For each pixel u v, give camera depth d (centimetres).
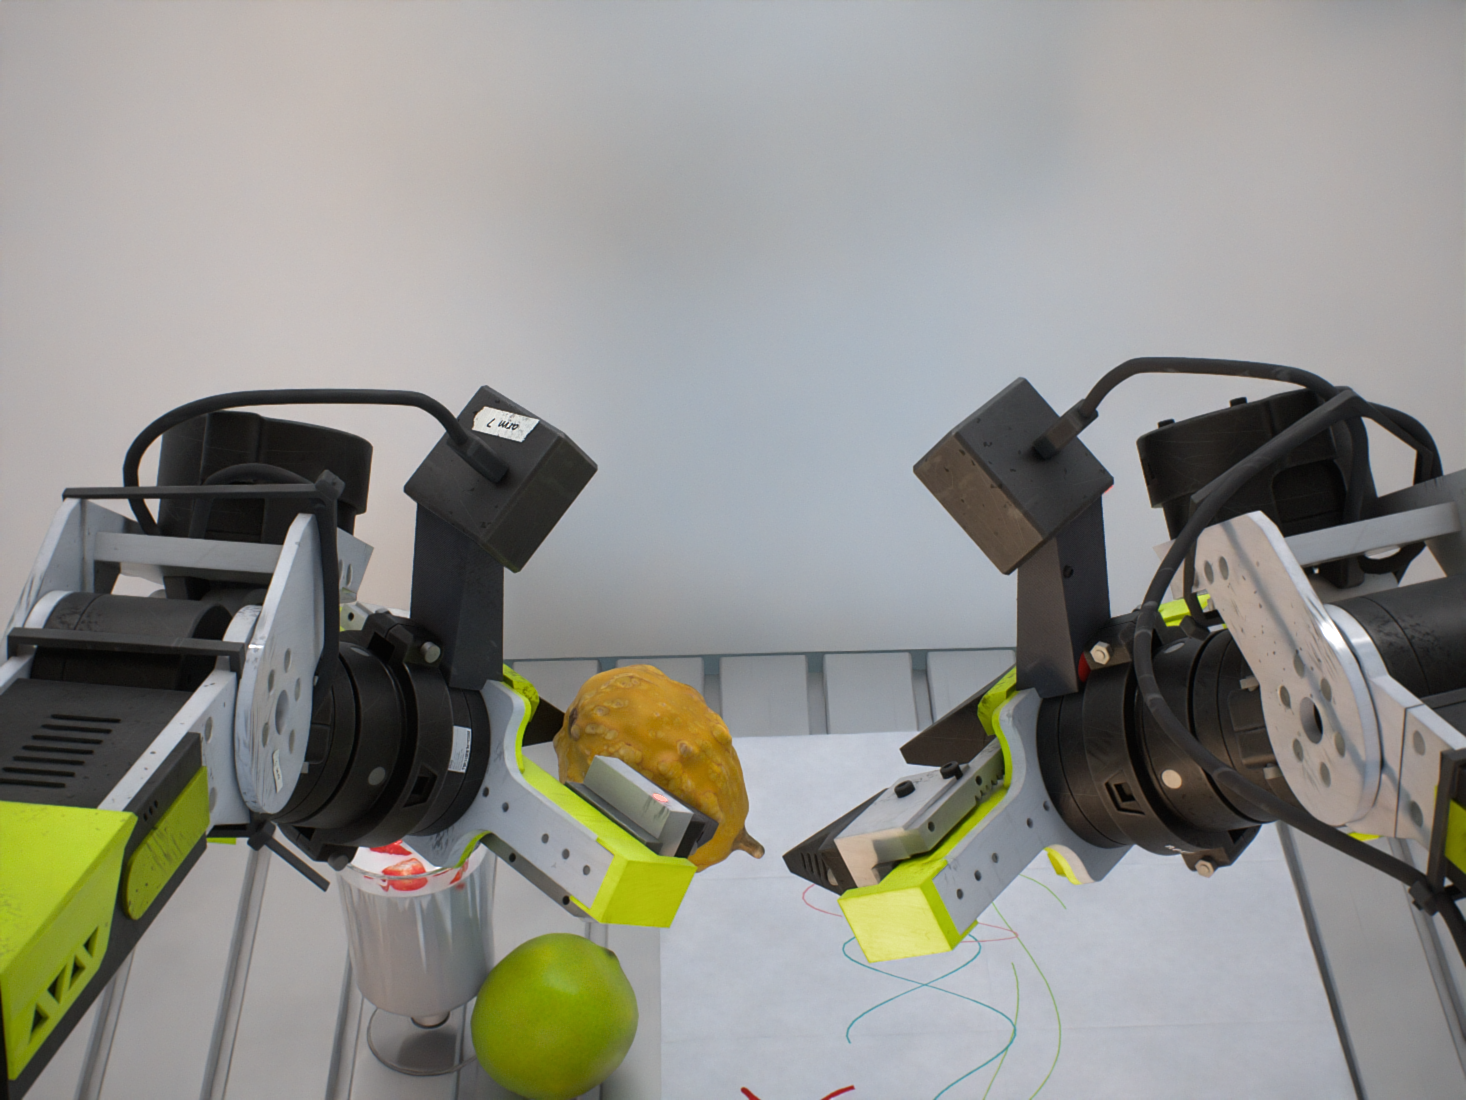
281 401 76.4
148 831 62.4
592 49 121.1
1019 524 75.8
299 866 71.7
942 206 125.9
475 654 82.8
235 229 126.2
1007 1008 119.2
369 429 132.6
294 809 78.7
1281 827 130.7
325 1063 117.5
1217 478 71.5
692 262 127.4
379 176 124.6
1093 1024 118.3
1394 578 75.5
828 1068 116.5
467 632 82.1
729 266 127.6
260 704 69.6
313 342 129.7
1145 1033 117.8
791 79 122.0
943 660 140.2
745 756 134.0
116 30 120.3
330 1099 116.4
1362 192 125.7
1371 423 133.1
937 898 74.4
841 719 136.3
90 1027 119.7
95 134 123.3
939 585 138.5
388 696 80.1
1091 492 77.4
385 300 128.4
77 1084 116.9
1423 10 120.5
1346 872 126.2
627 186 125.1
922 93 122.5
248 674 69.1
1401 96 122.9
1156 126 123.6
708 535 136.6
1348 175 125.2
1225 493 69.9
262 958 123.0
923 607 139.3
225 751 68.6
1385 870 63.7
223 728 68.4
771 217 126.1
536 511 80.6
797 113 123.0
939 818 76.9
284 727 72.0
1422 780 63.7
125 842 60.5
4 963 54.8
